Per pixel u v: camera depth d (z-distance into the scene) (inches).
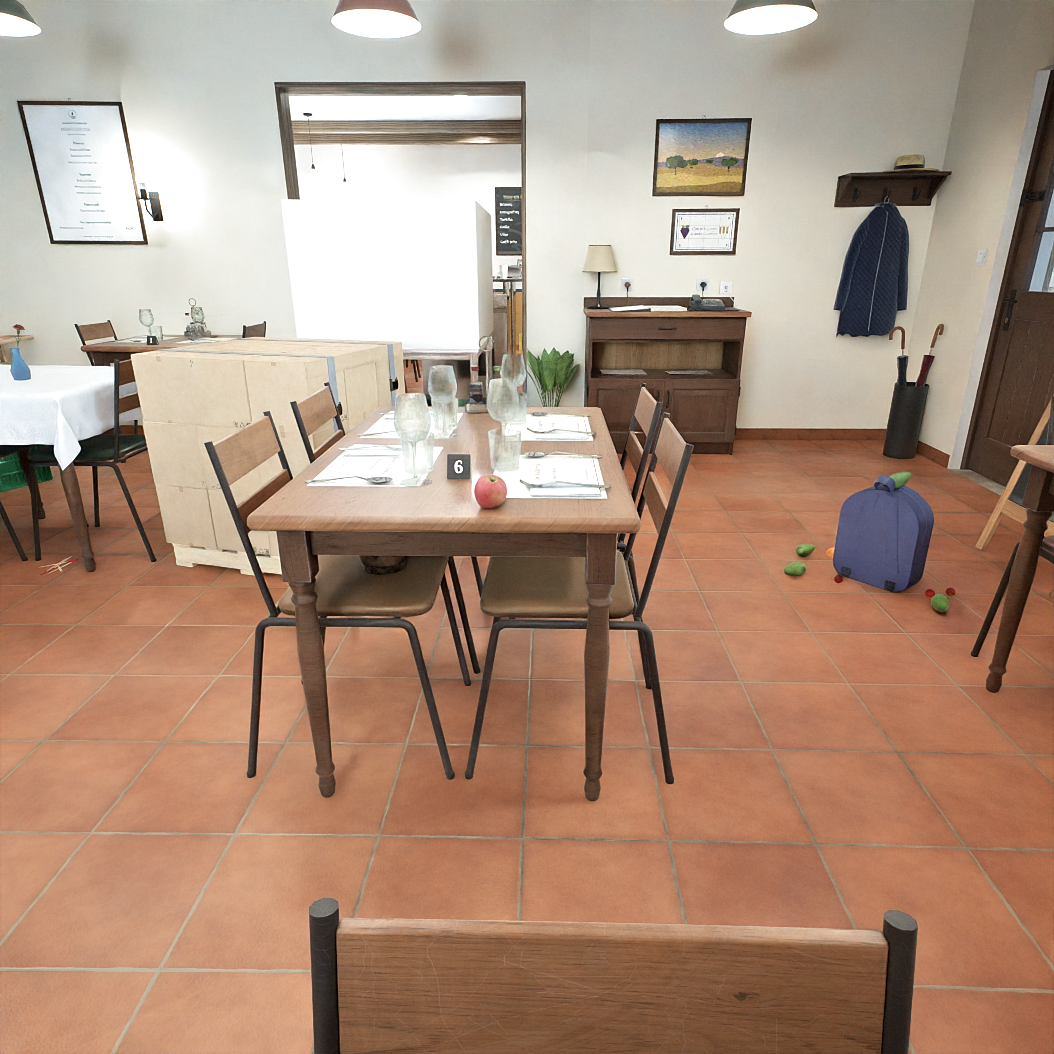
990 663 91.68
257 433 70.49
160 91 180.87
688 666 90.84
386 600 66.57
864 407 204.36
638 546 129.48
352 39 175.90
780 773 71.85
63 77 180.40
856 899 57.76
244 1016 48.93
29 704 83.40
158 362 108.00
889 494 108.23
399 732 78.10
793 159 182.75
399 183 395.69
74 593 111.30
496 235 403.20
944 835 64.23
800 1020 16.87
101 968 52.33
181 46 177.37
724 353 197.55
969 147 171.36
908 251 186.36
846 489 162.07
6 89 181.68
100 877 59.97
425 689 67.32
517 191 395.36
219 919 56.06
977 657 93.06
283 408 104.06
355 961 16.92
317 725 65.37
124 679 88.27
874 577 112.92
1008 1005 49.76
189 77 179.63
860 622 102.03
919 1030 48.09
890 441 187.69
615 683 87.16
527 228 189.81
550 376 186.95
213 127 183.35
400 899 57.69
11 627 101.00
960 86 175.60
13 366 119.41
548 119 180.84
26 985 51.21
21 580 115.91
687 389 184.74
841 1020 16.84
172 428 111.19
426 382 256.95
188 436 110.86
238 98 180.94
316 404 86.08
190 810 67.14
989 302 164.12
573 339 199.56
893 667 90.70
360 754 74.63
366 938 16.82
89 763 73.54
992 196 162.21
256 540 114.00
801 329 197.24
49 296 198.98
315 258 157.80
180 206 190.05
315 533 59.17
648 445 80.08
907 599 109.03
